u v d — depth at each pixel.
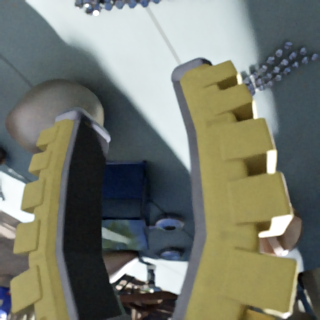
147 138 0.239
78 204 0.070
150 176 0.284
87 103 0.155
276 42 0.162
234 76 0.058
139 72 0.185
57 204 0.065
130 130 0.231
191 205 0.332
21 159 0.263
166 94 0.201
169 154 0.256
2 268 2.430
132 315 2.640
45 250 0.058
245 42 0.164
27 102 0.148
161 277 0.611
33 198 0.068
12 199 0.330
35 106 0.144
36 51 0.168
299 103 0.203
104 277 0.067
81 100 0.152
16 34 0.158
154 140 0.241
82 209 0.071
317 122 0.219
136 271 0.572
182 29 0.159
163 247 0.448
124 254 0.437
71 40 0.163
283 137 0.235
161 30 0.159
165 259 0.463
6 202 0.337
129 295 2.077
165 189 0.304
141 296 2.011
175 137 0.238
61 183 0.069
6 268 2.418
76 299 0.051
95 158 0.084
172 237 0.413
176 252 0.438
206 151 0.052
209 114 0.056
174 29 0.159
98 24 0.155
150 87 0.196
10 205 0.344
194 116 0.059
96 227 0.075
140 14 0.151
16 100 0.202
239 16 0.150
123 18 0.153
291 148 0.247
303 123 0.220
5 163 0.268
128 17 0.152
